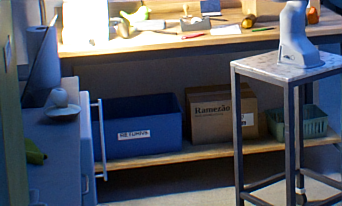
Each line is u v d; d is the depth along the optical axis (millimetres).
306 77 3097
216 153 3833
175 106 4054
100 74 4200
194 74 4337
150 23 3759
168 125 3822
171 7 4210
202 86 4196
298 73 3095
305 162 4232
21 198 1231
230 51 3625
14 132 1201
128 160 3773
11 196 1093
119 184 4005
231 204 3733
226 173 4110
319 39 3729
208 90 4119
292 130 3080
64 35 3502
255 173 4100
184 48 3565
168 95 4161
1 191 985
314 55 3197
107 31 3539
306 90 4458
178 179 4049
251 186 3464
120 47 3443
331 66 3188
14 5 4015
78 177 1946
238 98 3329
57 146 2168
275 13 3895
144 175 4113
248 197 3359
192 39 3544
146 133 3802
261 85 4452
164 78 4296
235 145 3373
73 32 3508
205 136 3949
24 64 3837
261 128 4178
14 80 1264
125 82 4244
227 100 3939
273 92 4480
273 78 3097
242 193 3393
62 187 1887
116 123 3751
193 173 4122
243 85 4194
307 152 4377
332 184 3489
